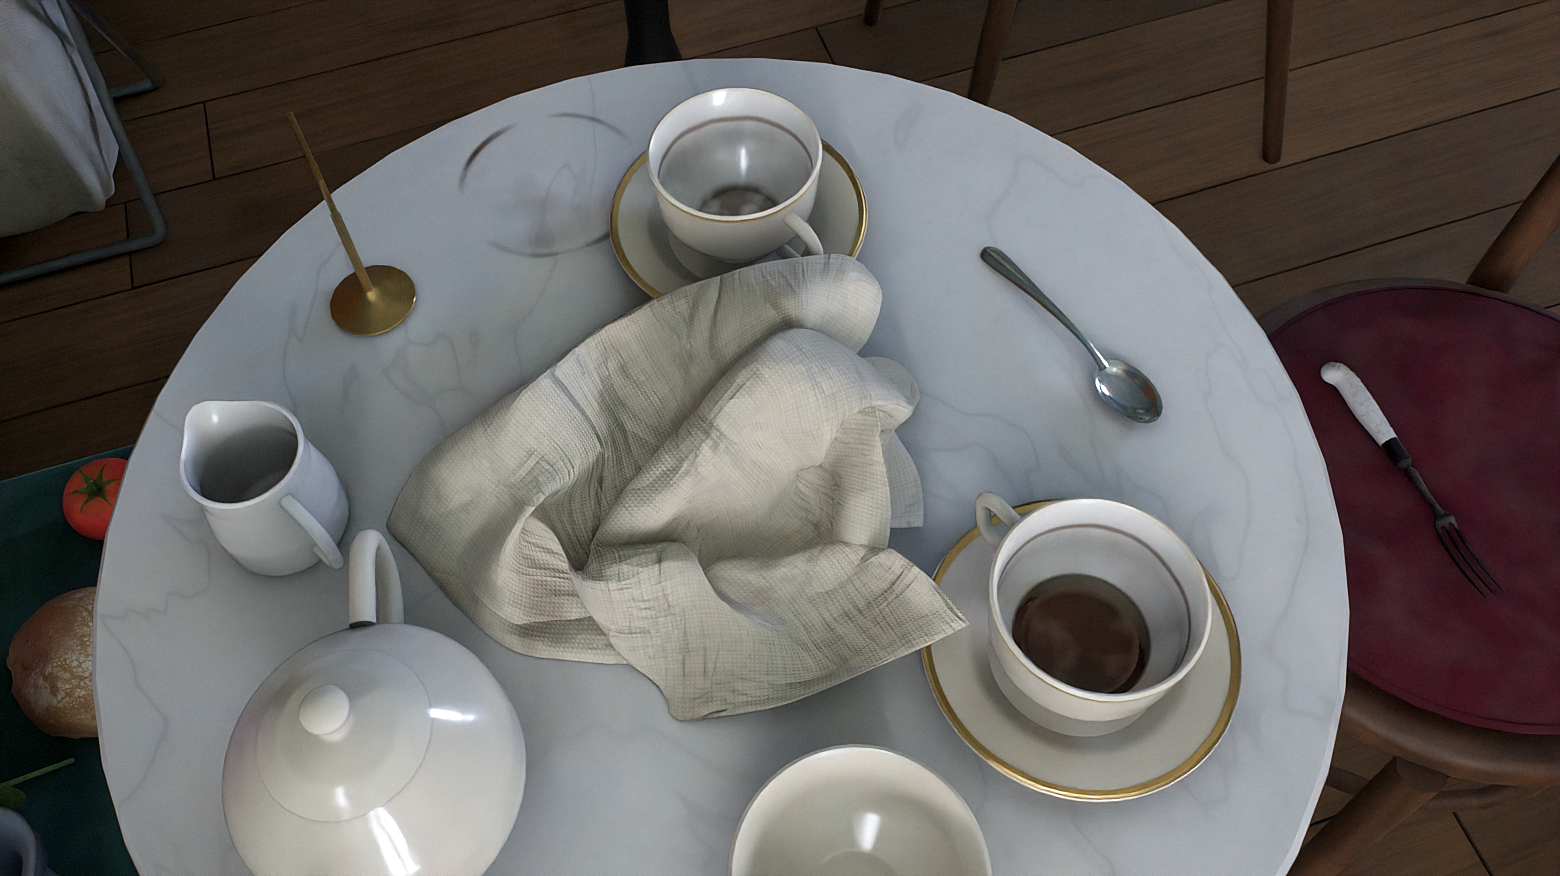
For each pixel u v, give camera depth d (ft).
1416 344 3.244
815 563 1.965
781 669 1.928
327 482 2.008
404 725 1.606
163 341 5.341
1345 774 3.268
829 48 6.083
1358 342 3.253
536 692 1.953
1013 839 1.821
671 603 1.918
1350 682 2.890
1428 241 5.395
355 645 1.707
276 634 2.015
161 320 5.397
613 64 6.076
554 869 1.820
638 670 1.957
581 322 2.301
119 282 5.507
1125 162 5.667
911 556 2.048
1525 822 4.187
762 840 1.739
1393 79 5.867
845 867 1.789
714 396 1.946
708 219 2.146
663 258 2.322
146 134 5.943
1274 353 2.226
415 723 1.615
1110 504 1.850
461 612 2.024
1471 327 3.267
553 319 2.306
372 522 2.110
